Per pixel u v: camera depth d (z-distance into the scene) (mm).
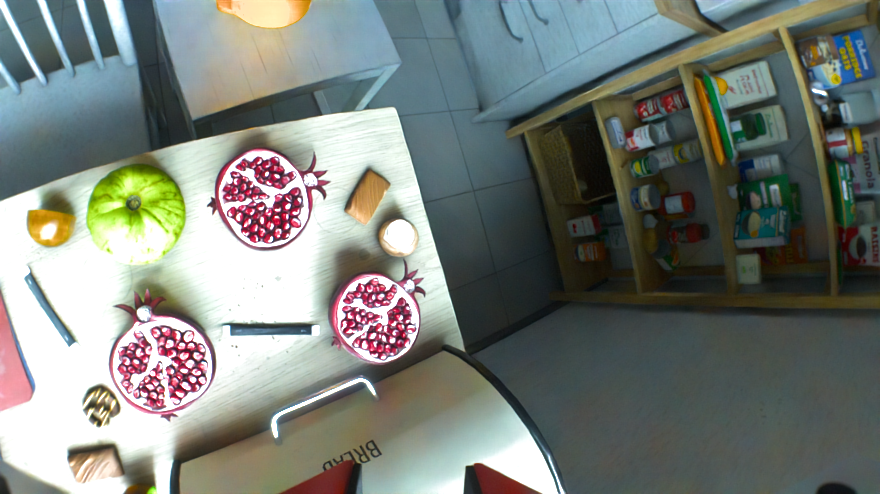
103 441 306
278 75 538
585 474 583
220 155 389
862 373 452
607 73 1132
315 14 566
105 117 525
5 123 417
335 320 396
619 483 531
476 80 1450
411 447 360
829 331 632
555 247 1510
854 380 452
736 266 941
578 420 754
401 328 433
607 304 1421
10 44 647
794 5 639
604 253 1442
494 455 365
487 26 1212
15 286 268
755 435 487
